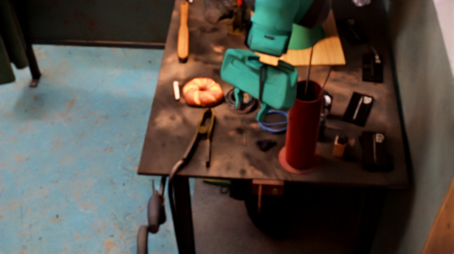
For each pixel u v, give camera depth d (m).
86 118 2.909
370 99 1.759
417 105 1.603
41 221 2.512
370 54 1.893
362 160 1.616
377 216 1.725
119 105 2.967
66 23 2.840
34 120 2.901
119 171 2.691
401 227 1.716
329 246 2.066
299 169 1.594
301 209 2.170
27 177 2.668
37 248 2.425
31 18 2.832
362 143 1.646
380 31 1.983
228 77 1.338
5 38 2.554
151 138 1.671
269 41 1.199
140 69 3.142
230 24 2.000
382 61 1.883
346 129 1.692
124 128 2.864
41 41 2.915
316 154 1.628
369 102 1.751
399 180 1.571
